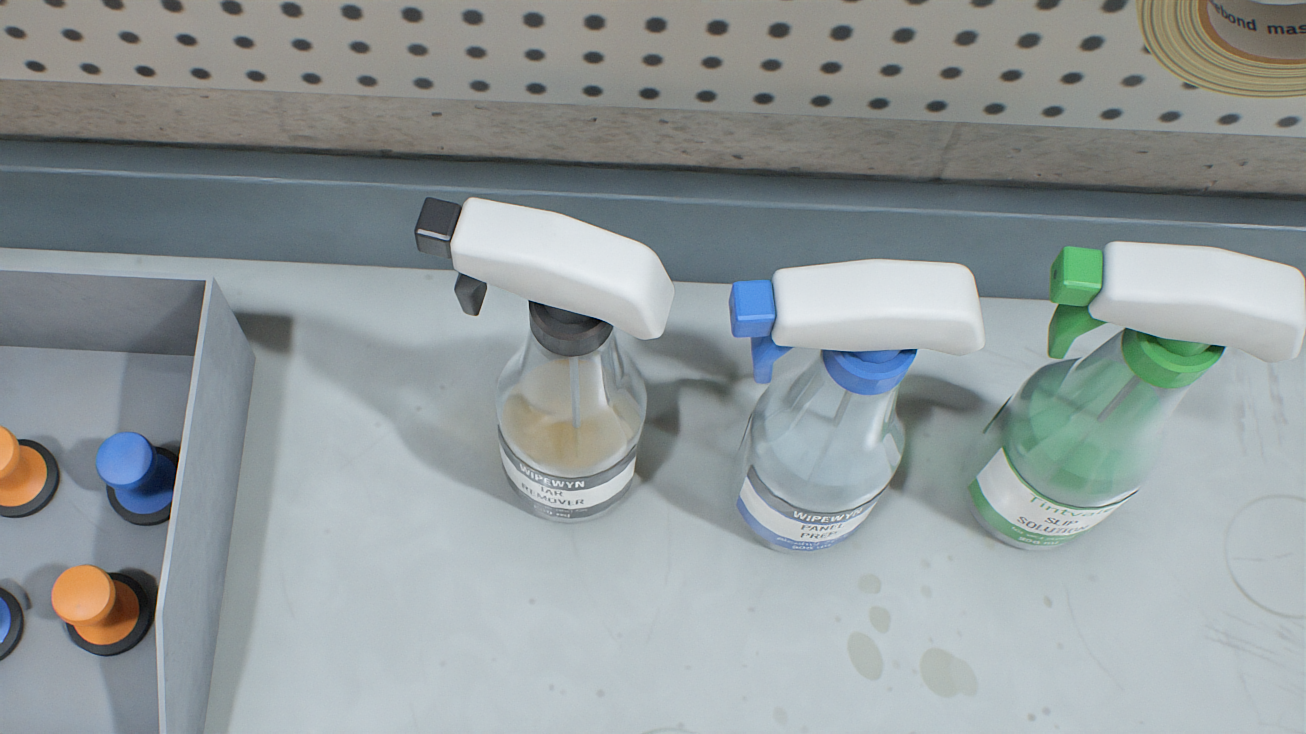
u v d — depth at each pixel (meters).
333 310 0.797
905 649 0.730
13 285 0.715
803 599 0.739
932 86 0.617
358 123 0.705
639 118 0.684
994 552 0.745
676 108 0.646
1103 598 0.736
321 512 0.761
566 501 0.714
